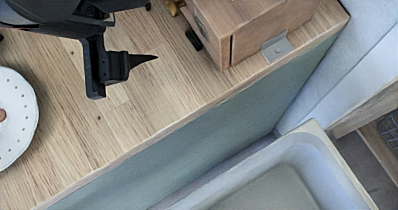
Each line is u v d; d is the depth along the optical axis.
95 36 0.372
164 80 0.503
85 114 0.496
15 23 0.262
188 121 0.521
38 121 0.497
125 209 1.009
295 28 0.506
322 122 0.841
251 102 0.658
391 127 1.199
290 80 0.681
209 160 1.094
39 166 0.482
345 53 0.588
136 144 0.484
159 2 0.530
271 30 0.458
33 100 0.479
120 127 0.490
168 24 0.522
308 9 0.466
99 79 0.362
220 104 0.539
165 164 0.730
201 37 0.489
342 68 0.624
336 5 0.518
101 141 0.487
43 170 0.481
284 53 0.503
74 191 0.513
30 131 0.470
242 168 0.451
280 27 0.467
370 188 1.334
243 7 0.386
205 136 0.702
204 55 0.509
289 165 0.569
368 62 0.534
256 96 0.635
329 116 0.783
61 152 0.485
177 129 0.528
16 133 0.475
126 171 0.585
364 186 1.336
